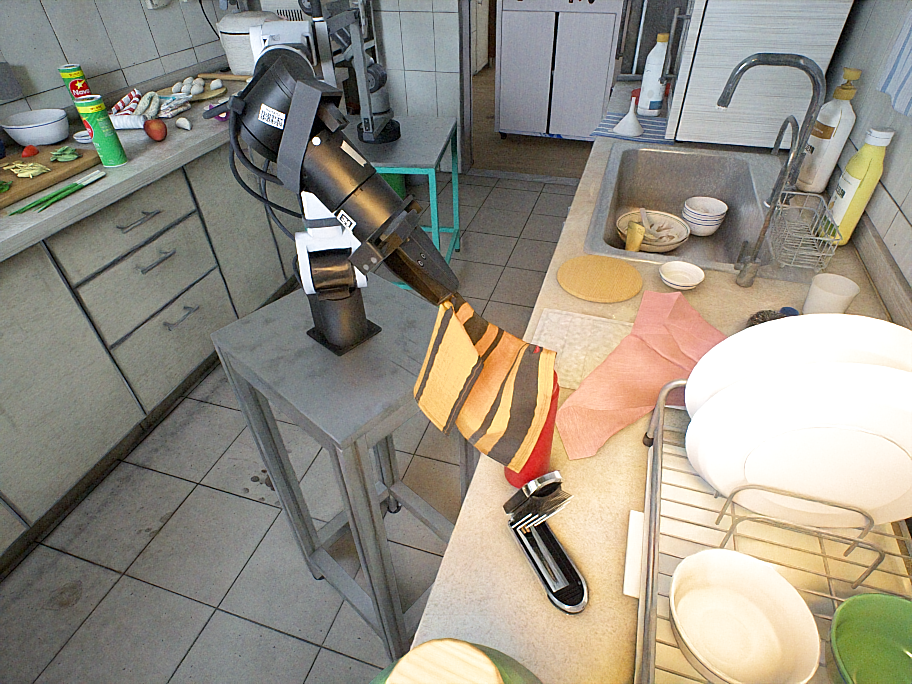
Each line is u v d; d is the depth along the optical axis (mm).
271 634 1279
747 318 898
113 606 1340
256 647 1257
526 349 551
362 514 800
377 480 1618
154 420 1821
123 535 1494
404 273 499
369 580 959
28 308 1299
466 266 2572
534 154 3711
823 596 495
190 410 1866
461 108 3205
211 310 1905
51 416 1405
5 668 1235
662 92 1702
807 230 1131
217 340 860
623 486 645
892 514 484
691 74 1420
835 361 473
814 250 1066
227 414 1846
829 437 441
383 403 740
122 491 1609
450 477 1620
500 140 3951
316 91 426
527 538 592
